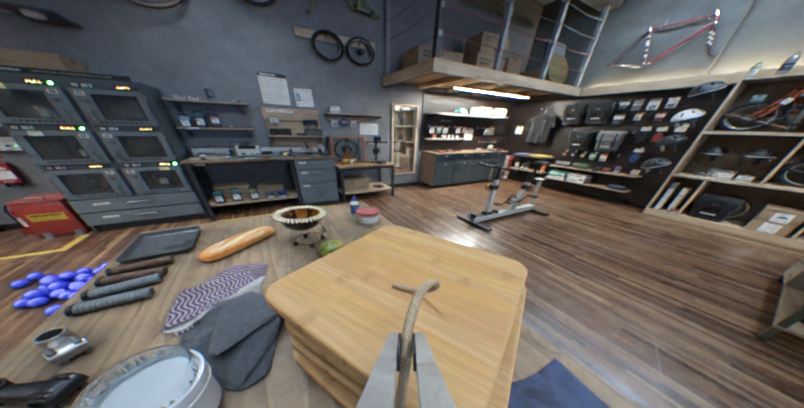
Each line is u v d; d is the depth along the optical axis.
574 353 1.159
